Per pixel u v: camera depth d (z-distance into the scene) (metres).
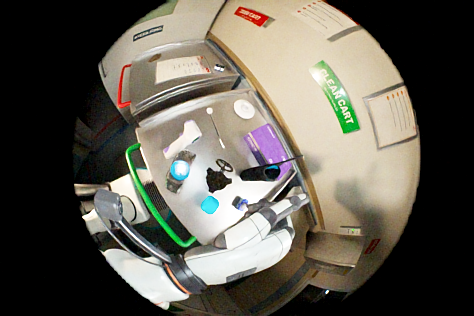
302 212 0.694
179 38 0.369
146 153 0.279
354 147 0.330
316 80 0.297
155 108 0.356
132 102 0.248
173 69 0.357
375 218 0.245
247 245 0.092
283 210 0.134
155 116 0.290
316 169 0.557
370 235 0.255
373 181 0.271
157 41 0.255
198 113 0.404
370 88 0.151
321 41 0.182
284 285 0.654
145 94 0.285
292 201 0.144
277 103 0.547
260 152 0.449
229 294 0.647
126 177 0.354
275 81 0.477
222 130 0.444
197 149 0.381
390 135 0.141
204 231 0.326
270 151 0.463
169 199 0.295
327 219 0.618
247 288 0.792
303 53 0.283
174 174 0.168
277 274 0.928
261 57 0.433
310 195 0.675
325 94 0.303
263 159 0.457
